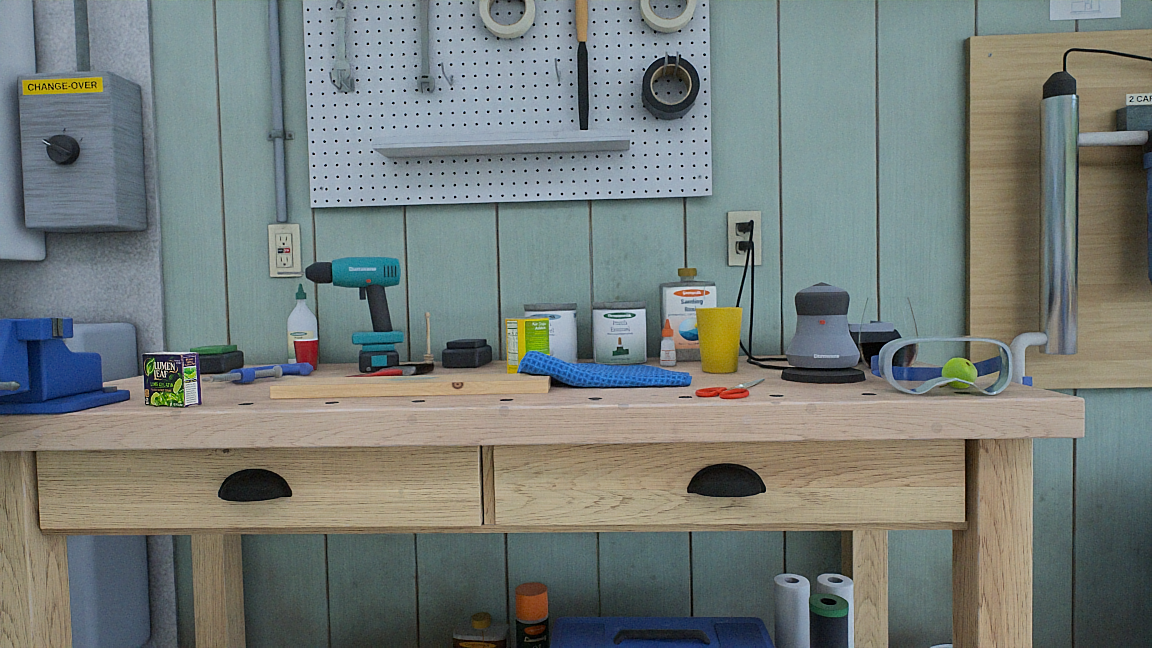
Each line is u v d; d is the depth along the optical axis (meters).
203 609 1.438
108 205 1.411
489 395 0.970
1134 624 1.457
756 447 0.913
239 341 1.523
